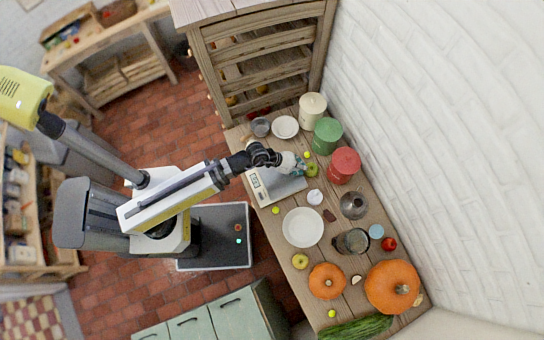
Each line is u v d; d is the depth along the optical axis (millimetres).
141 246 736
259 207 965
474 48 362
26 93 245
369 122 849
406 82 586
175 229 771
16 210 1063
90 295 1478
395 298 787
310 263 928
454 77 438
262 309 1047
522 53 280
